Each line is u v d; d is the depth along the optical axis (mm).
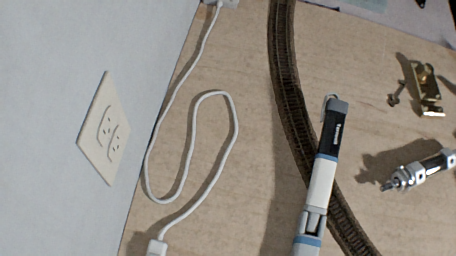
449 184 519
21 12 157
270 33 610
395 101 573
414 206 500
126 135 384
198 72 571
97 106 286
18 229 194
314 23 636
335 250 466
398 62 616
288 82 567
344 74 592
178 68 571
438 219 492
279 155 521
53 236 249
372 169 522
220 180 499
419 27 895
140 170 496
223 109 546
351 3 895
